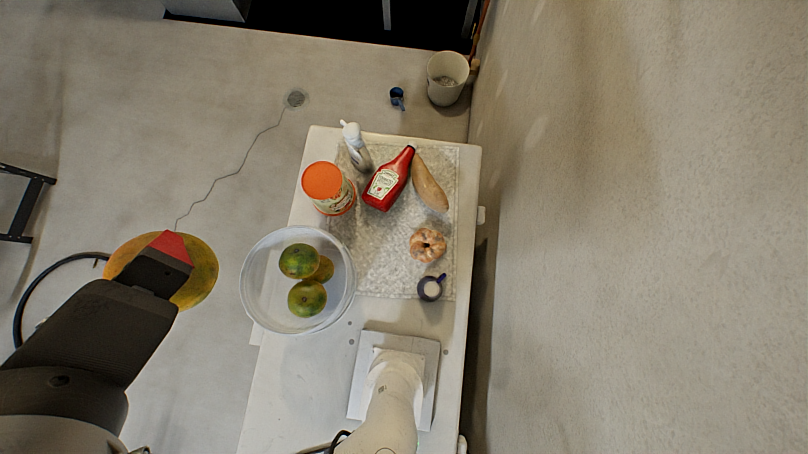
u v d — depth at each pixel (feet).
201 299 0.815
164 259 0.476
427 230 2.115
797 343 0.596
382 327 2.071
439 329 2.071
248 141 5.395
